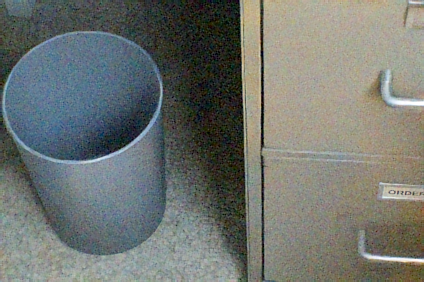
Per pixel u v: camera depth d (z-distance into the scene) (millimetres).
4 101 1408
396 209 1324
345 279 1489
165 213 1623
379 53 1080
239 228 1605
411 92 1128
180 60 1770
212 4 1828
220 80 1746
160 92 1405
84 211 1470
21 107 1481
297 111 1173
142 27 1808
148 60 1440
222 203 1628
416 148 1212
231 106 1719
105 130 1634
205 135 1692
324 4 1026
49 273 1579
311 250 1429
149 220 1562
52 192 1449
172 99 1730
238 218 1614
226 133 1693
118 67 1509
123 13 1825
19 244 1605
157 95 1466
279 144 1229
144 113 1559
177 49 1782
